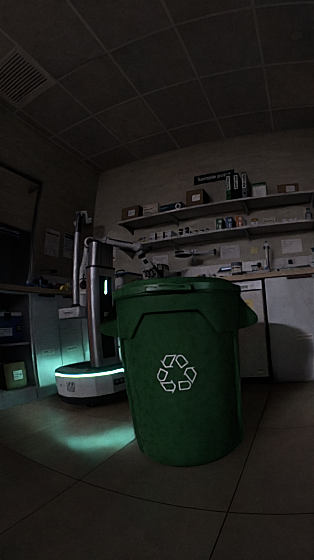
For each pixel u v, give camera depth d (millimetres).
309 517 556
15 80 1036
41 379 1500
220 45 1475
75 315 1509
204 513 585
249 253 2665
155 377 842
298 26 1337
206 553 428
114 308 980
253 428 1199
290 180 2673
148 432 853
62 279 2314
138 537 449
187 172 2806
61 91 1443
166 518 547
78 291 1559
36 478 574
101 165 2793
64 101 1573
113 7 869
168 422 835
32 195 1880
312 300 1986
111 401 1600
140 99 1894
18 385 1329
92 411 1369
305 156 2675
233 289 1022
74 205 2535
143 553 395
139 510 564
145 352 849
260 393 1779
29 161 1764
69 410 1335
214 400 911
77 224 1574
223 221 2512
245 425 1240
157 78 1696
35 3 502
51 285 1771
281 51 1592
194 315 893
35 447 789
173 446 831
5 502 375
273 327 2003
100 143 2366
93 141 2293
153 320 849
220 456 899
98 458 831
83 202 2693
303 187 2653
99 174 2962
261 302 2027
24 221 1810
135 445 991
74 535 383
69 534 379
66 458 774
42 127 1761
